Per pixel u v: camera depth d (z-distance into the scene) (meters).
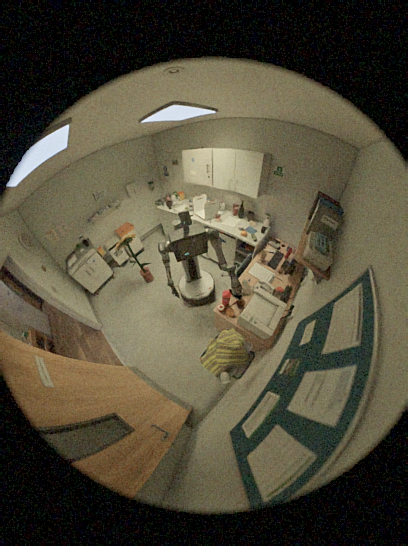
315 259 0.730
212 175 1.532
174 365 1.656
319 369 0.342
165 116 0.571
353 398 0.125
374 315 0.206
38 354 0.283
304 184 1.112
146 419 0.620
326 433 0.108
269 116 0.580
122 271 2.592
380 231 0.246
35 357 0.240
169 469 0.295
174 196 2.332
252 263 1.666
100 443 0.212
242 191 1.467
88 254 1.698
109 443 0.205
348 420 0.088
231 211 2.116
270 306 1.186
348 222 0.623
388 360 0.092
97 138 0.496
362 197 0.409
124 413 0.537
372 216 0.307
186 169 1.639
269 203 1.632
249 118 0.750
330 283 0.667
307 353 0.502
